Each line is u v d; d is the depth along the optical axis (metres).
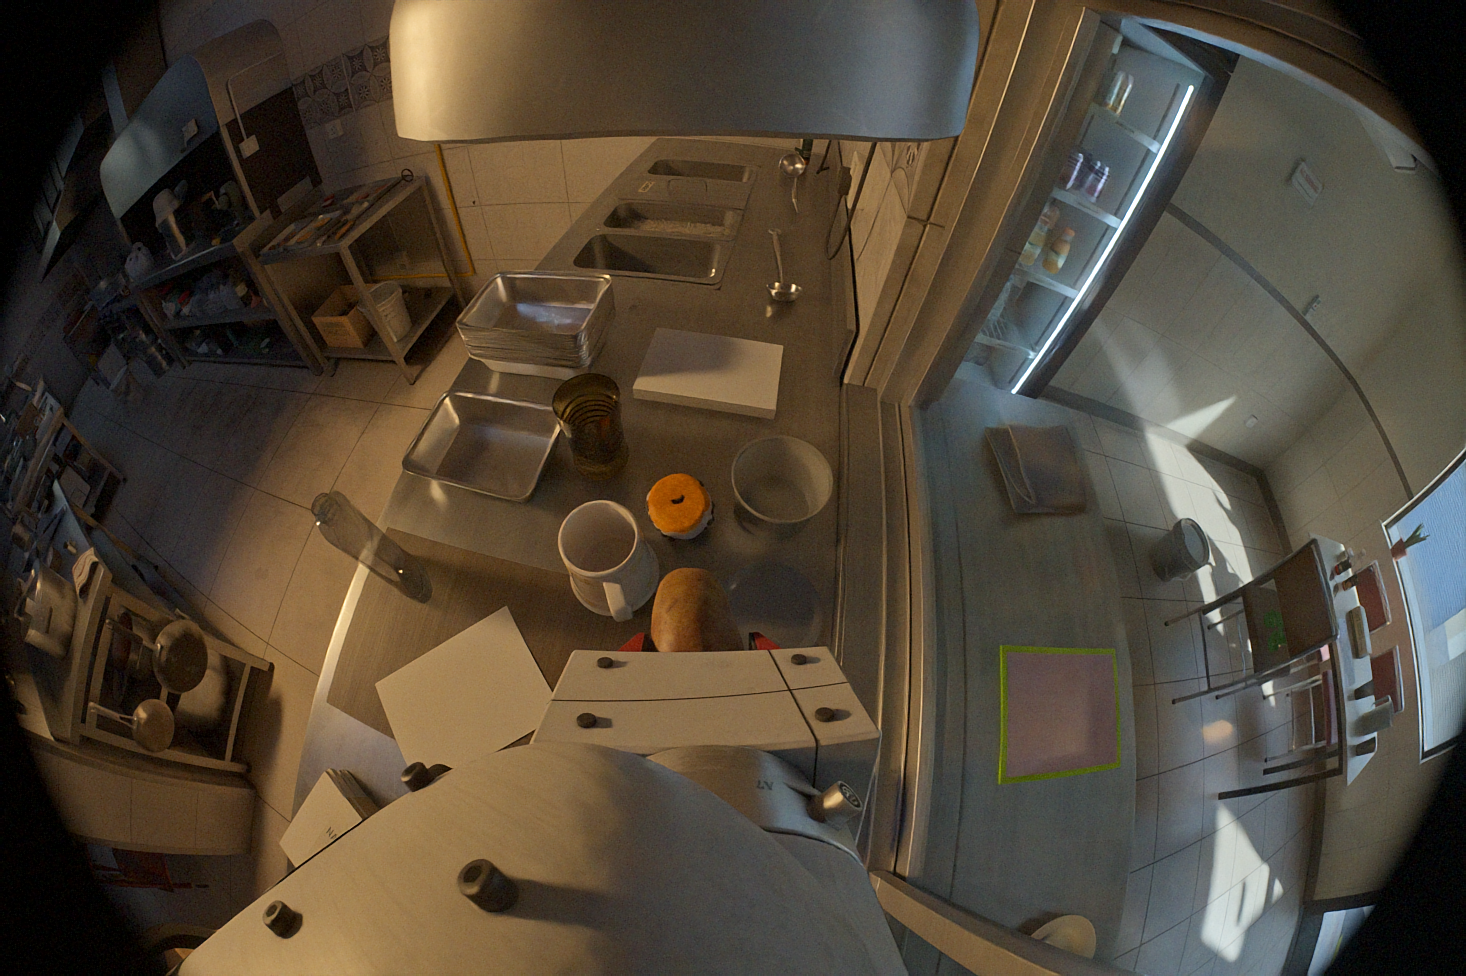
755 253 0.888
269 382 1.720
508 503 0.539
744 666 0.160
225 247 0.957
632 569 0.424
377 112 1.109
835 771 0.118
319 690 0.369
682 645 0.217
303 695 1.008
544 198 1.563
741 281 0.825
